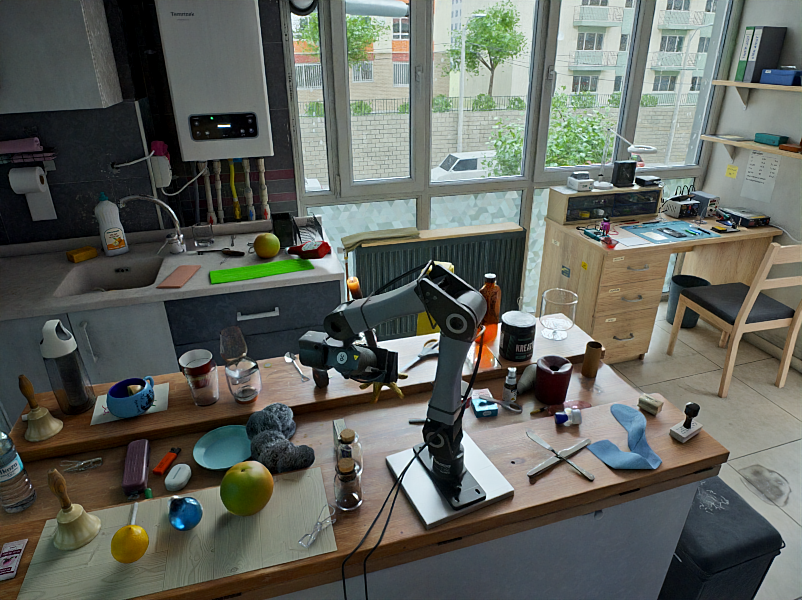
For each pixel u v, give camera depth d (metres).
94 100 1.700
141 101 2.096
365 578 0.923
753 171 3.001
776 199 2.885
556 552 1.134
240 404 1.292
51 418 1.189
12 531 0.933
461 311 0.843
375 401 1.187
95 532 0.927
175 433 1.225
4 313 1.629
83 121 1.985
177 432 1.225
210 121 2.101
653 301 2.800
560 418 1.202
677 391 2.718
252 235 2.310
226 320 1.883
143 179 2.138
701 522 1.420
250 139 2.176
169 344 1.858
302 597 0.956
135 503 0.989
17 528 0.940
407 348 1.536
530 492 1.027
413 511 0.987
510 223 2.960
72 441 1.163
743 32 2.929
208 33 1.968
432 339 1.560
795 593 1.665
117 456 1.169
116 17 1.880
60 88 1.656
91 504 1.040
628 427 1.200
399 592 1.032
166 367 1.892
